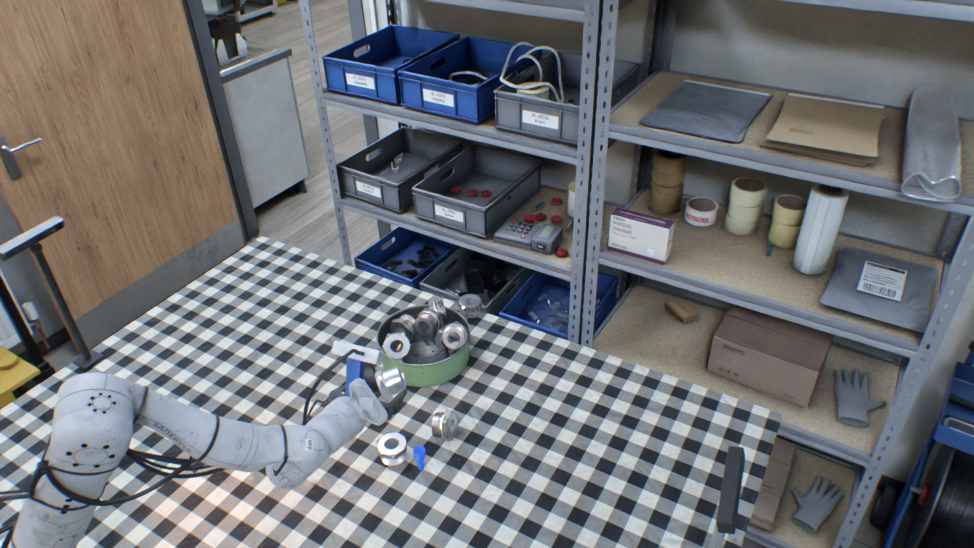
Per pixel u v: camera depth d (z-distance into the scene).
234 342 2.038
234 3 6.576
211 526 1.538
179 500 1.597
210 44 3.503
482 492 1.587
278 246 2.448
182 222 3.592
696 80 2.061
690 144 1.739
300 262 2.363
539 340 2.001
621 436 1.705
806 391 2.044
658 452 1.662
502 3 1.821
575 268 2.139
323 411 1.226
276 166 4.249
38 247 1.766
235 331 2.079
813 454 2.553
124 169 3.228
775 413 1.749
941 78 1.825
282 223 4.233
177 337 2.065
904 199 1.537
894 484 2.515
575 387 1.845
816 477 2.471
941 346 2.180
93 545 1.509
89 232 3.160
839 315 1.793
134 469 1.673
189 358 1.989
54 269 3.063
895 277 1.860
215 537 1.516
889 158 1.625
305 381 1.897
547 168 2.642
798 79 2.012
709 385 2.161
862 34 1.871
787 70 2.016
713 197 2.339
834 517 2.339
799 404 2.081
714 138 1.735
